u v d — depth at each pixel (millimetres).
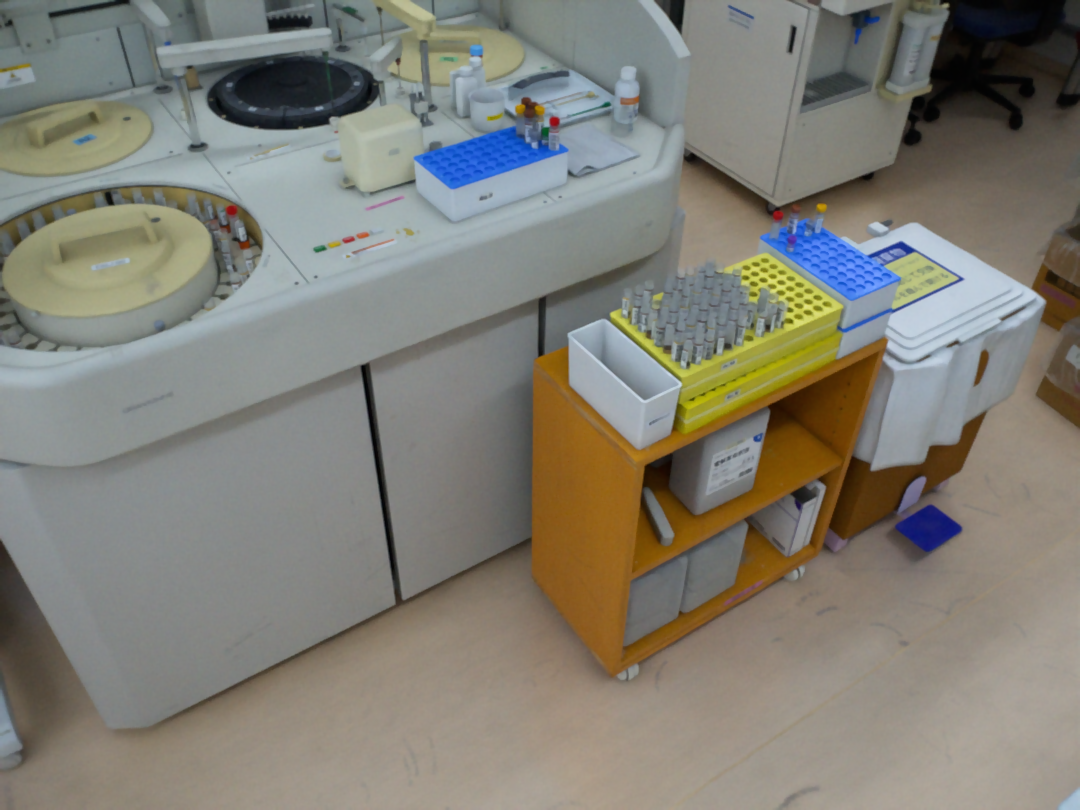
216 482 1562
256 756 1836
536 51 2050
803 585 2154
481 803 1776
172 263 1443
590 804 1778
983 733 1895
